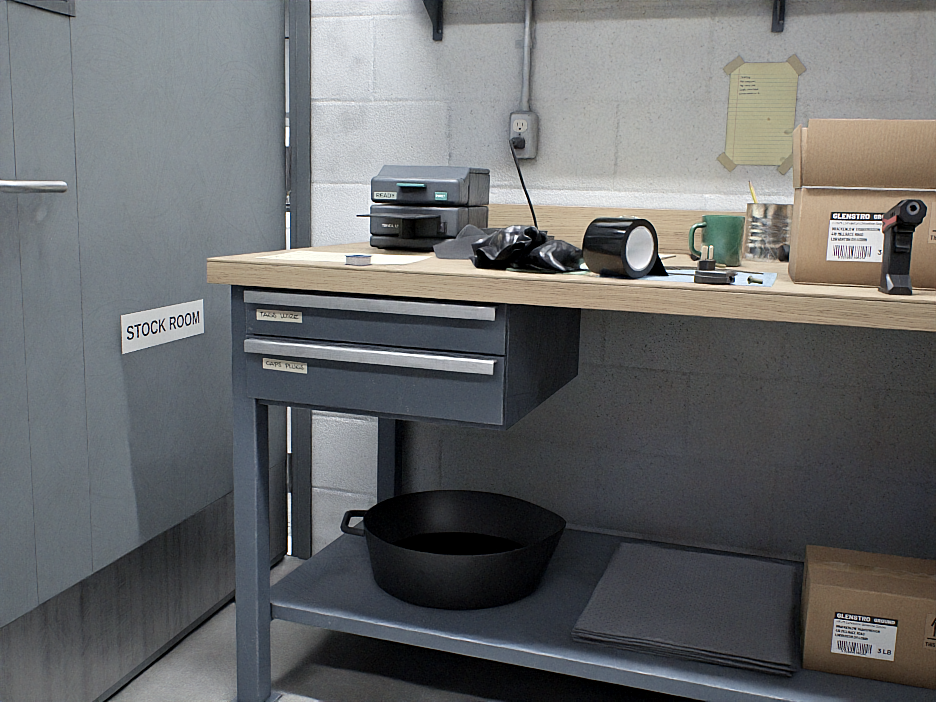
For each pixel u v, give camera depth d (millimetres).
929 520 2118
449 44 2307
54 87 1630
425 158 2371
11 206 1552
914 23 1981
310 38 2417
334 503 2605
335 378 1719
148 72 1884
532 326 1750
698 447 2259
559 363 1974
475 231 1953
